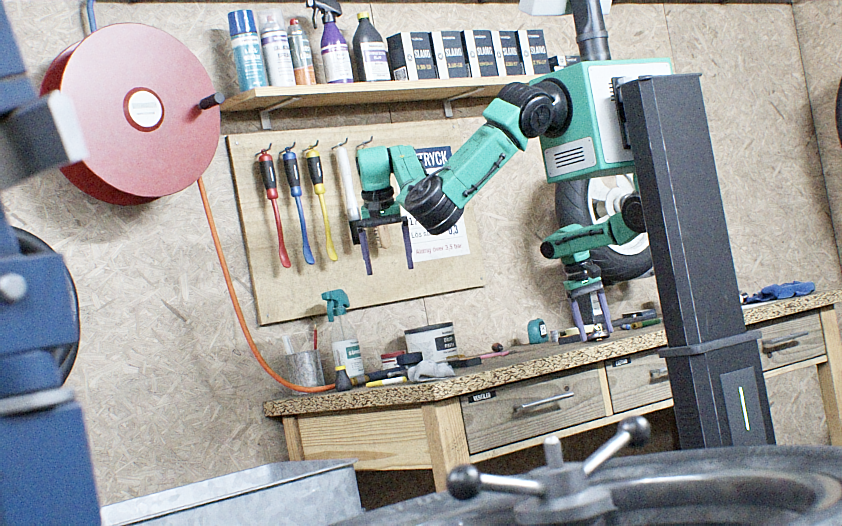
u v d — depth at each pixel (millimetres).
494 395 2967
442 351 3485
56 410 630
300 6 3537
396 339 3593
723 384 2573
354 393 3024
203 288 3249
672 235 2580
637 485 992
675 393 2599
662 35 4442
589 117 2642
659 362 3316
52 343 637
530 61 3849
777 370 3607
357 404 3021
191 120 3073
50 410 629
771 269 4644
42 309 636
